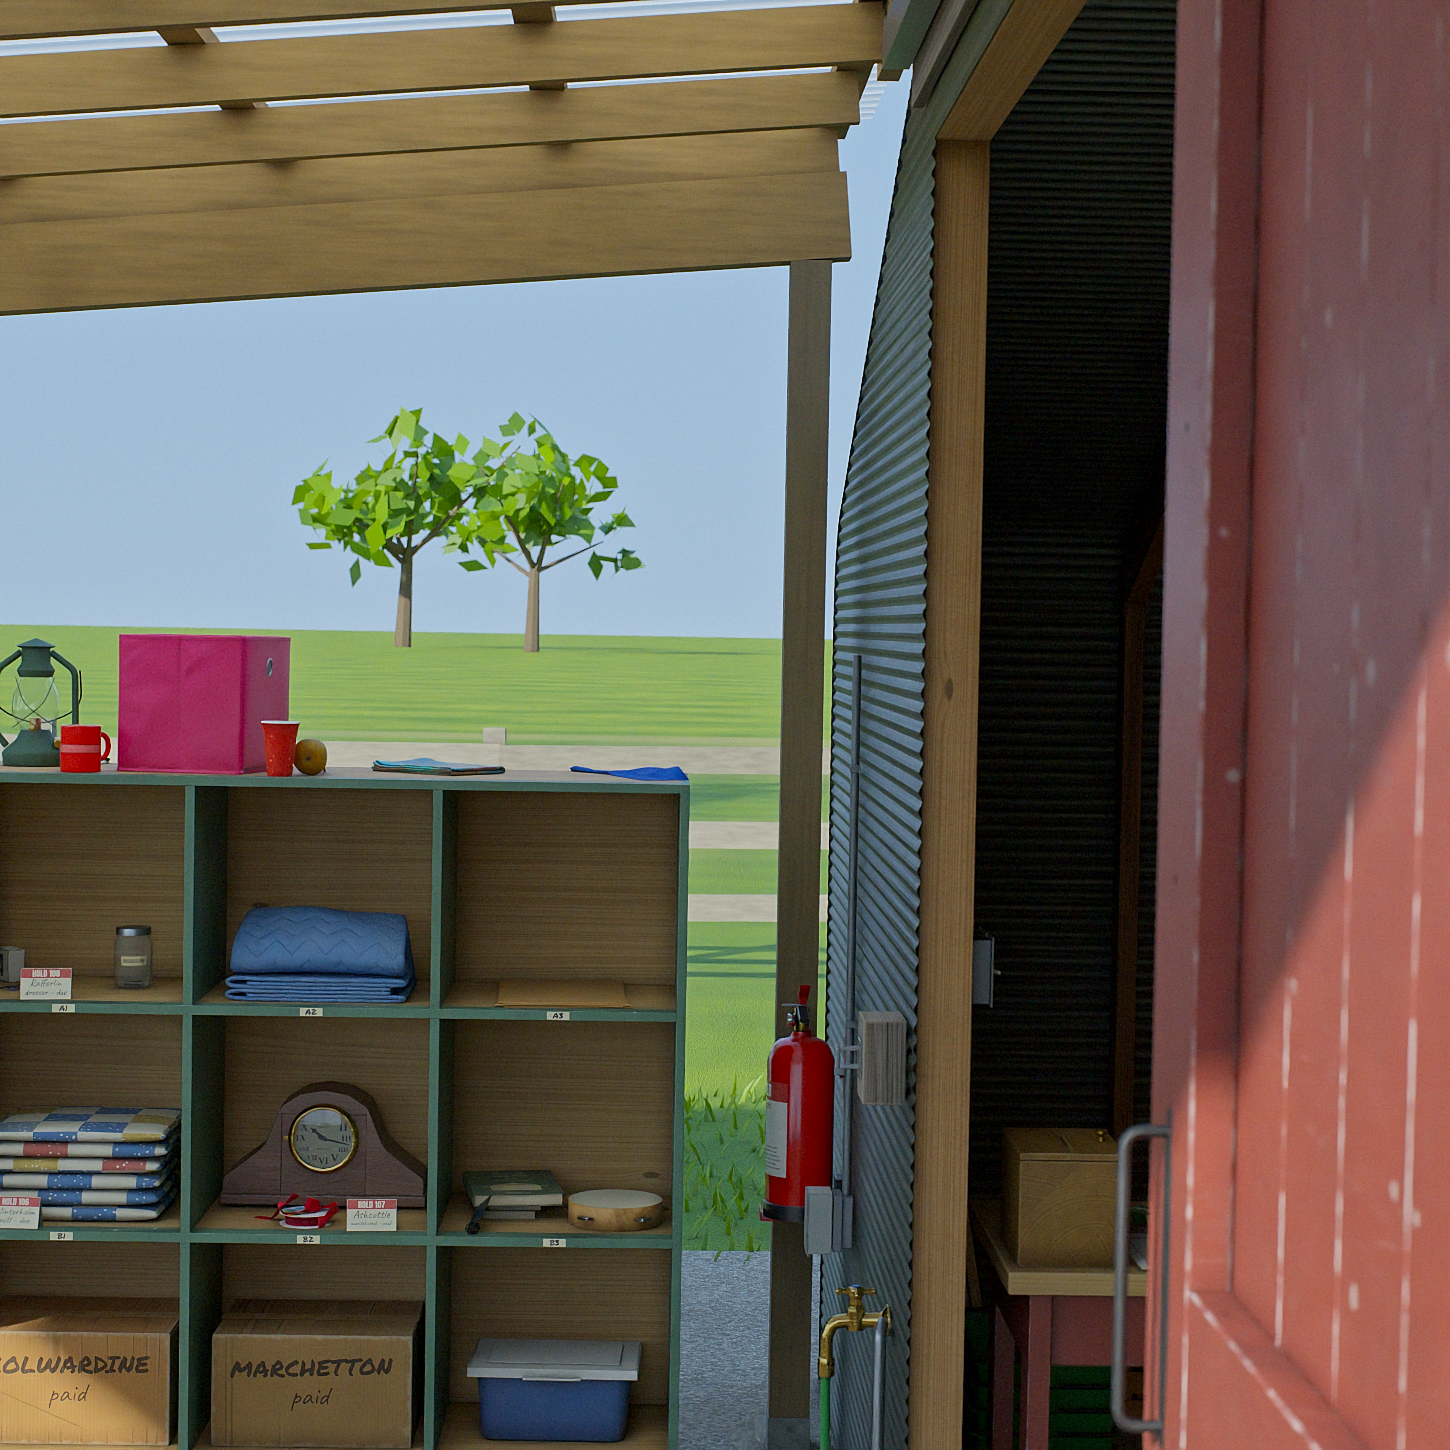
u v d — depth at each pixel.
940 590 4.534
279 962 5.690
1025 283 5.516
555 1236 5.656
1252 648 1.787
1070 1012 6.761
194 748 5.683
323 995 5.682
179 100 4.854
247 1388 5.723
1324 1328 1.566
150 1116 5.862
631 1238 5.650
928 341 4.526
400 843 6.046
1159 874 1.935
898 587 5.034
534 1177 5.961
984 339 4.520
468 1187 5.869
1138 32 4.705
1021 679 6.728
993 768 6.739
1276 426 1.729
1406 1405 1.395
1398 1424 1.409
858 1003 5.755
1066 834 6.750
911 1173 4.587
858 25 4.878
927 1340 4.579
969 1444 5.468
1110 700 6.739
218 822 5.905
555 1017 5.624
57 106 4.849
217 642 5.663
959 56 4.137
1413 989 1.398
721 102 5.482
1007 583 6.704
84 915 6.034
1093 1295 4.663
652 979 6.070
